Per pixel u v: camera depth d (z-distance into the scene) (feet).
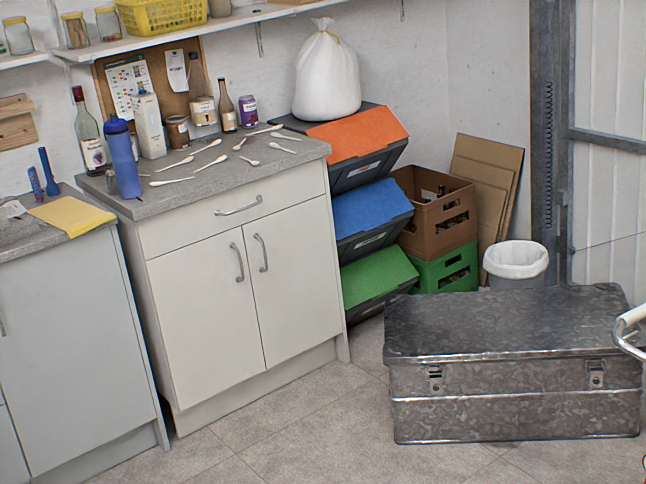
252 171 8.482
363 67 11.013
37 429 8.050
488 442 8.619
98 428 8.465
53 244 7.531
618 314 8.515
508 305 8.940
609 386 8.205
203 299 8.681
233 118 9.731
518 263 11.023
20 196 8.647
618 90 9.610
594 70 9.805
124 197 8.082
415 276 10.853
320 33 9.828
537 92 10.248
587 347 8.028
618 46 9.394
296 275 9.358
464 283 11.380
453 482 8.132
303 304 9.546
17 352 7.701
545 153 10.579
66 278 7.788
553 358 8.066
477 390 8.368
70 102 8.765
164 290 8.362
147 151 9.175
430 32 11.555
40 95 8.555
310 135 9.592
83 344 8.092
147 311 8.635
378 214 10.243
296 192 9.025
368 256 10.802
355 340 10.792
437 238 10.780
